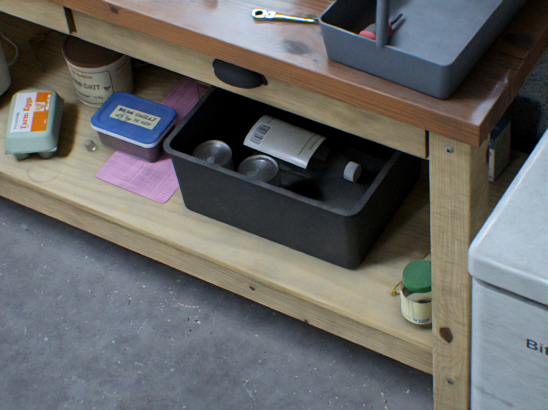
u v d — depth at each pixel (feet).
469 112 6.982
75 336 10.004
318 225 8.935
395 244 9.239
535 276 6.426
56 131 9.985
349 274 9.105
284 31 7.496
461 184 7.490
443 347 8.530
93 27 8.318
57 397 9.668
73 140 10.130
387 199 9.159
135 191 9.739
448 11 7.467
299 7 7.615
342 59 7.245
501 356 6.955
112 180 9.826
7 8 8.641
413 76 7.030
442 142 7.353
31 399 9.675
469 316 8.219
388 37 7.371
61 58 10.728
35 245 10.605
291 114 9.907
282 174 9.711
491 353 6.981
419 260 8.635
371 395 9.466
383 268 9.114
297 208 8.921
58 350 9.934
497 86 7.087
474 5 7.482
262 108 10.020
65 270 10.417
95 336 9.989
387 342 8.943
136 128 9.815
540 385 6.945
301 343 9.799
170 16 7.655
